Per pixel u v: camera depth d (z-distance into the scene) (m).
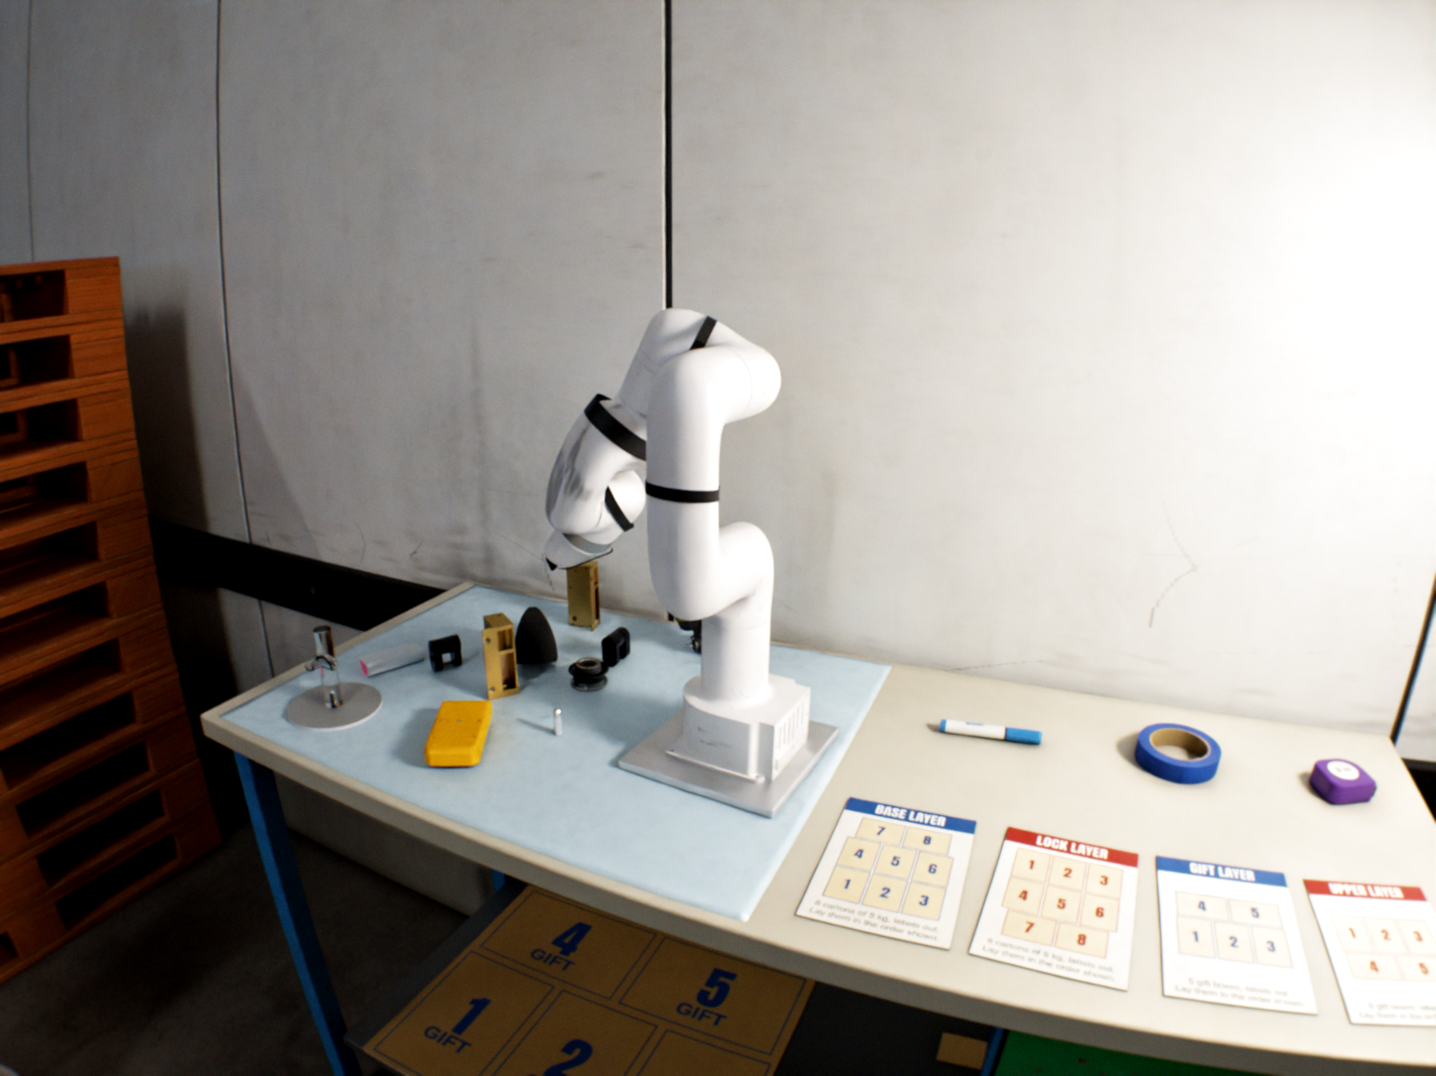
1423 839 0.728
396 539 1.710
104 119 1.896
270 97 1.587
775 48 1.130
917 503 1.215
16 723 1.521
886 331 1.172
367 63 1.453
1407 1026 0.500
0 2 2.099
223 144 1.686
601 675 1.181
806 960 0.699
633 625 1.409
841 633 1.320
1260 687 1.044
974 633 1.223
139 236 1.913
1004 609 1.194
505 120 1.353
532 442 1.492
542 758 1.012
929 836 0.849
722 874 0.805
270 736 1.030
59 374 1.635
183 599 2.194
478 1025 1.324
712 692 0.974
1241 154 0.898
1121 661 1.131
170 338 1.934
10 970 1.468
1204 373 0.991
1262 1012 0.559
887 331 1.171
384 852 1.979
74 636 1.654
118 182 1.915
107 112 1.883
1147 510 1.068
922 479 1.203
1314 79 0.826
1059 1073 0.636
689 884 0.790
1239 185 0.910
